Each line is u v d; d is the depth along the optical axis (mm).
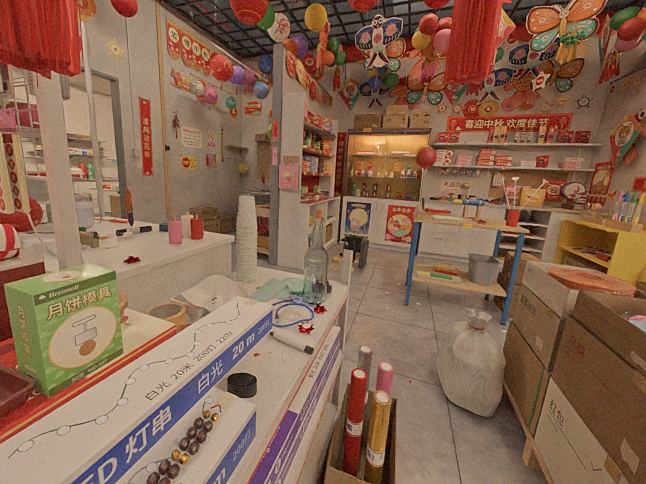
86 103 5587
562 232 3223
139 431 319
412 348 1775
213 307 761
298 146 2913
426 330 1998
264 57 4466
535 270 1213
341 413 981
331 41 3364
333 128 3945
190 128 4128
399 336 1904
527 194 3391
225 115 4847
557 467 894
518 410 1188
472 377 1221
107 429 300
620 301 874
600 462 727
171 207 3897
